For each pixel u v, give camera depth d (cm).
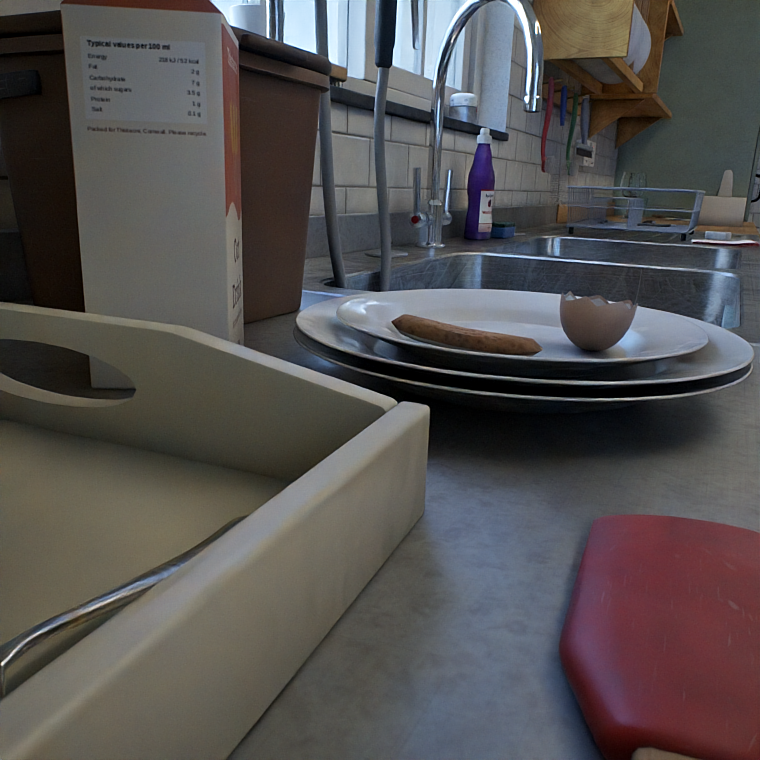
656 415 35.2
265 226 52.3
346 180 108.3
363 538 18.4
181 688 11.5
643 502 25.2
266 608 13.9
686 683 14.0
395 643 17.0
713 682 14.1
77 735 9.4
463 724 14.5
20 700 9.3
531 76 97.1
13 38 43.6
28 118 45.8
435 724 14.5
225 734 13.1
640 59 214.0
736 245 160.4
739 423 34.4
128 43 31.6
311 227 98.5
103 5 31.1
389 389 37.9
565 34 175.8
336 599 17.3
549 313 47.3
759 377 43.4
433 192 122.4
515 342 37.1
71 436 27.6
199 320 35.3
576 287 113.4
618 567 18.9
